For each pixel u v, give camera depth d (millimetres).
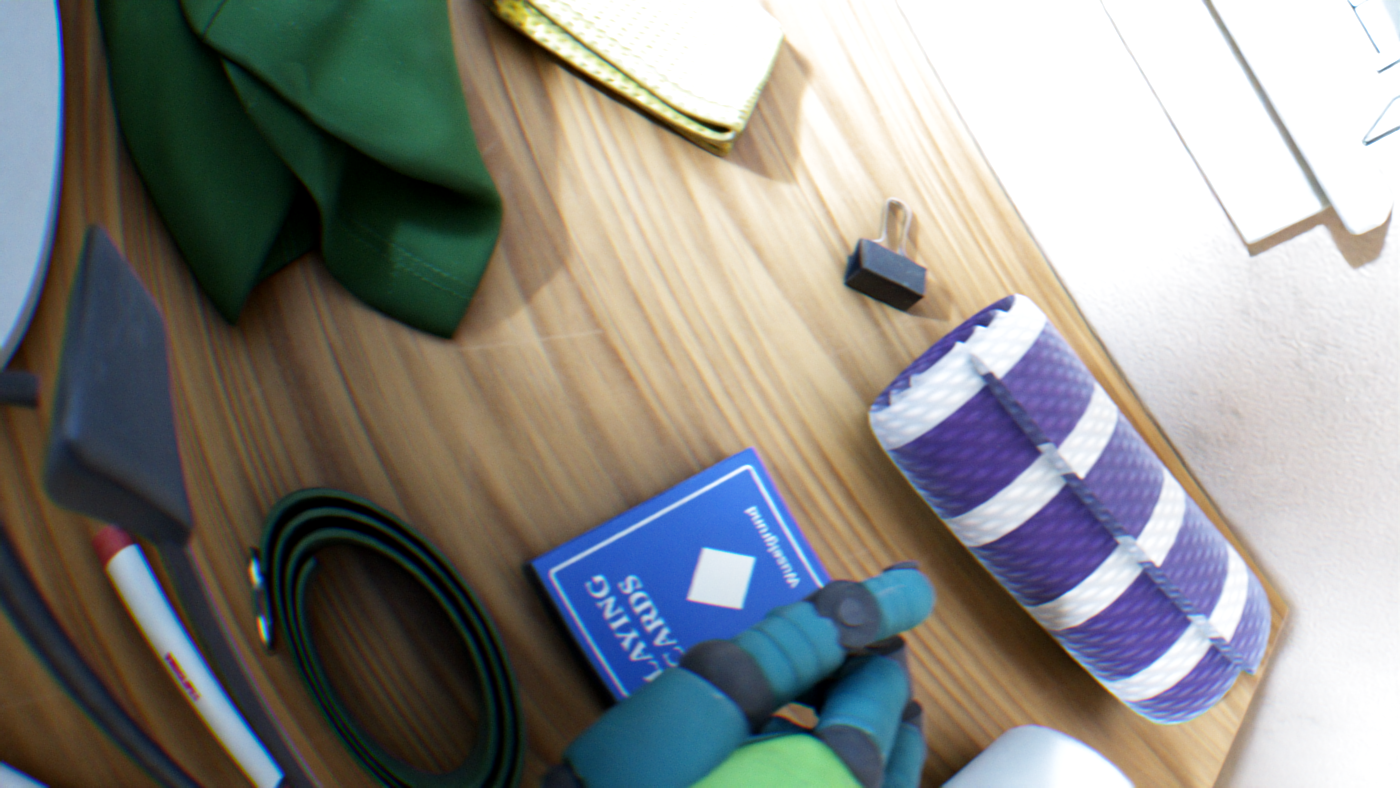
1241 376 454
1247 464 471
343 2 127
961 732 252
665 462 216
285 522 70
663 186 262
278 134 104
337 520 92
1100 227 456
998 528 273
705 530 203
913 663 254
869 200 349
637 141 258
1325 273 421
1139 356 472
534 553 161
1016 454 279
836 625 143
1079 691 306
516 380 182
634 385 219
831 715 127
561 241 216
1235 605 314
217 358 67
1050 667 302
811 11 364
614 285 228
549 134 226
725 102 278
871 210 347
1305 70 371
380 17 140
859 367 304
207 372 58
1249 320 443
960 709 257
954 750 244
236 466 59
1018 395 280
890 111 384
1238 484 478
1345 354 431
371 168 153
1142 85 424
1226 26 388
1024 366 289
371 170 153
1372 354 426
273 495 74
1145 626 289
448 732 95
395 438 134
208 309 69
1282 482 467
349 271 135
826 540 253
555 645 150
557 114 231
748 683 116
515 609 145
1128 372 478
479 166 177
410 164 147
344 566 93
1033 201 466
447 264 165
